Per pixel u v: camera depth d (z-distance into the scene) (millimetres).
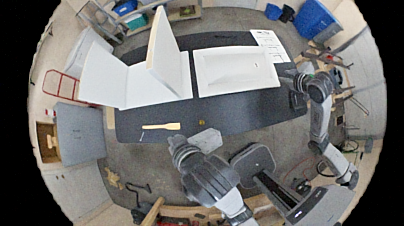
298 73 245
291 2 1054
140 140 459
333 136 1136
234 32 562
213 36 555
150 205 942
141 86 493
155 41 200
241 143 1176
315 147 263
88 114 903
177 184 1093
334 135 1137
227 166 131
